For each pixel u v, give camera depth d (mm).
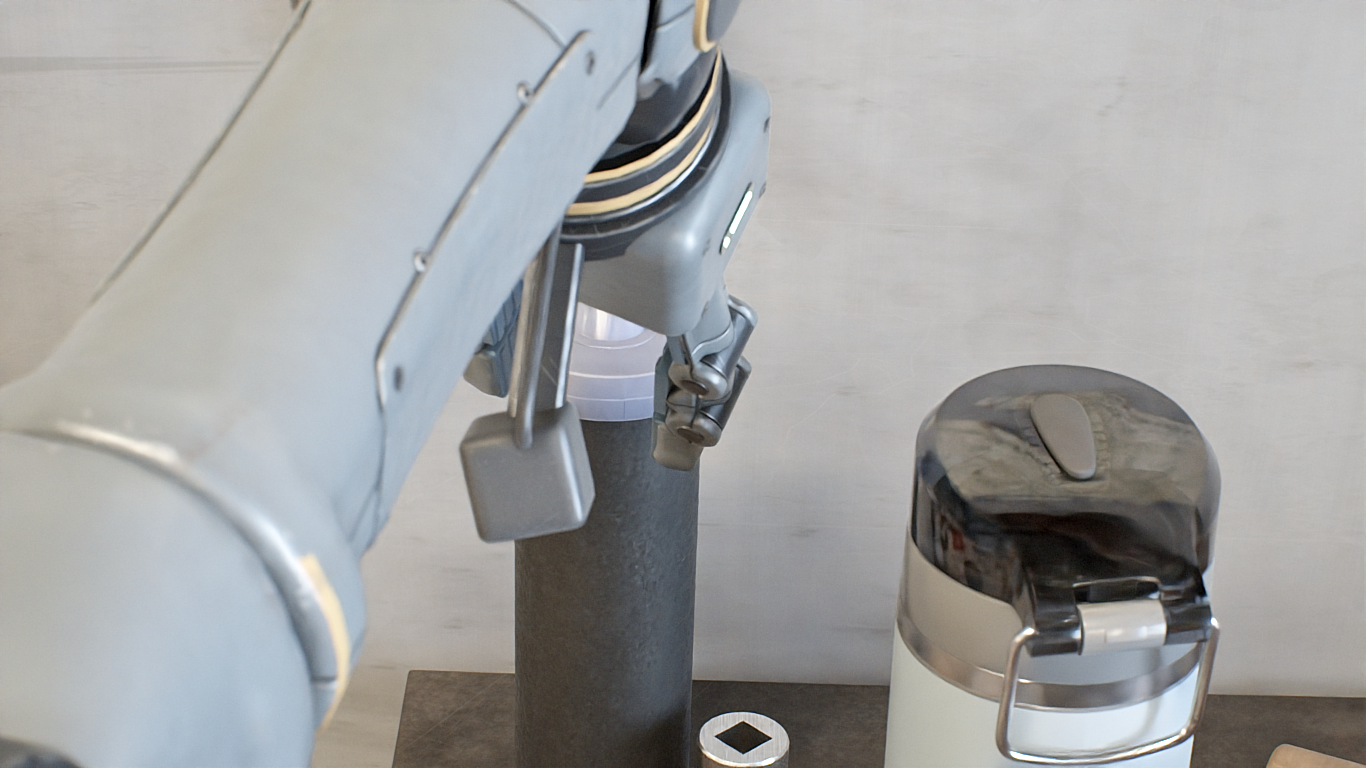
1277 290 1017
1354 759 1039
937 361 1033
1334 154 992
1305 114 985
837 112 987
